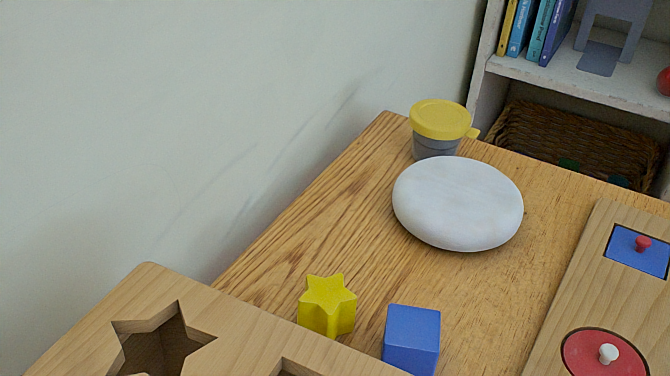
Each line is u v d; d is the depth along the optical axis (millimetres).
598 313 454
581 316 451
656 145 1173
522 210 519
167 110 406
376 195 563
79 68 329
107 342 273
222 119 466
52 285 367
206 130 452
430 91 937
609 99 964
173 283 302
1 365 353
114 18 339
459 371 420
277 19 486
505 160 617
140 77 373
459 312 461
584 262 495
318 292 421
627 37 1027
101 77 345
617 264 495
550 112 1258
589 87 977
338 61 612
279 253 499
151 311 288
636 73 1024
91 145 356
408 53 789
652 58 1071
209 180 479
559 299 463
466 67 1085
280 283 474
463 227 489
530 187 585
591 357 423
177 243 470
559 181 594
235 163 505
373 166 597
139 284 301
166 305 291
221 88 451
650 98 960
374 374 268
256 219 572
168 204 442
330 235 518
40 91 312
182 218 464
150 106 390
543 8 983
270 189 576
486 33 1003
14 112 303
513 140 1323
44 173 333
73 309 391
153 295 296
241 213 543
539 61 1021
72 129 340
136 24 355
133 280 302
